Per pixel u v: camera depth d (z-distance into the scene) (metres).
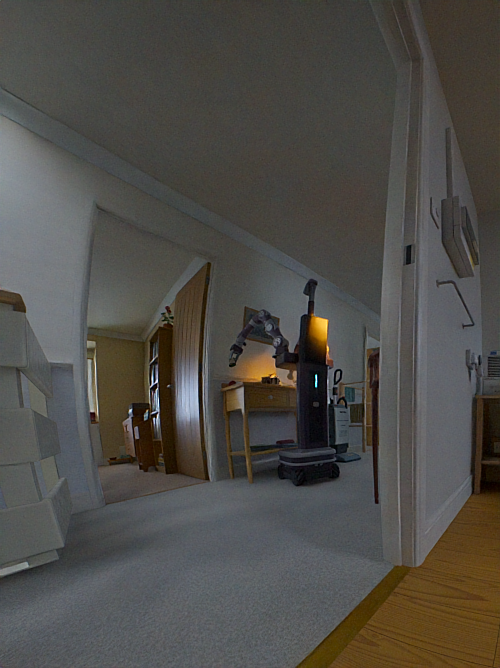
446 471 0.992
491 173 1.086
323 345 1.631
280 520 1.024
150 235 0.868
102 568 0.441
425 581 0.651
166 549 0.634
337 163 0.987
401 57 0.362
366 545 0.853
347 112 0.673
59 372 0.626
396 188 0.515
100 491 0.892
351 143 0.860
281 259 1.883
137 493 1.211
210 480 1.683
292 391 1.976
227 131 0.619
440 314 0.790
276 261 1.856
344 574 0.665
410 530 0.700
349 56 0.428
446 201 0.693
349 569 0.693
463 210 0.691
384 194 1.302
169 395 1.828
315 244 1.803
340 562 0.728
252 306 1.771
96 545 0.539
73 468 0.739
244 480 1.767
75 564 0.414
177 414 1.772
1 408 0.260
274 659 0.350
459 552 0.815
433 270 0.693
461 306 1.076
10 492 0.296
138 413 2.075
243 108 0.538
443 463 0.943
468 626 0.478
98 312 1.678
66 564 0.399
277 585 0.575
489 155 0.949
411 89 0.414
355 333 3.316
